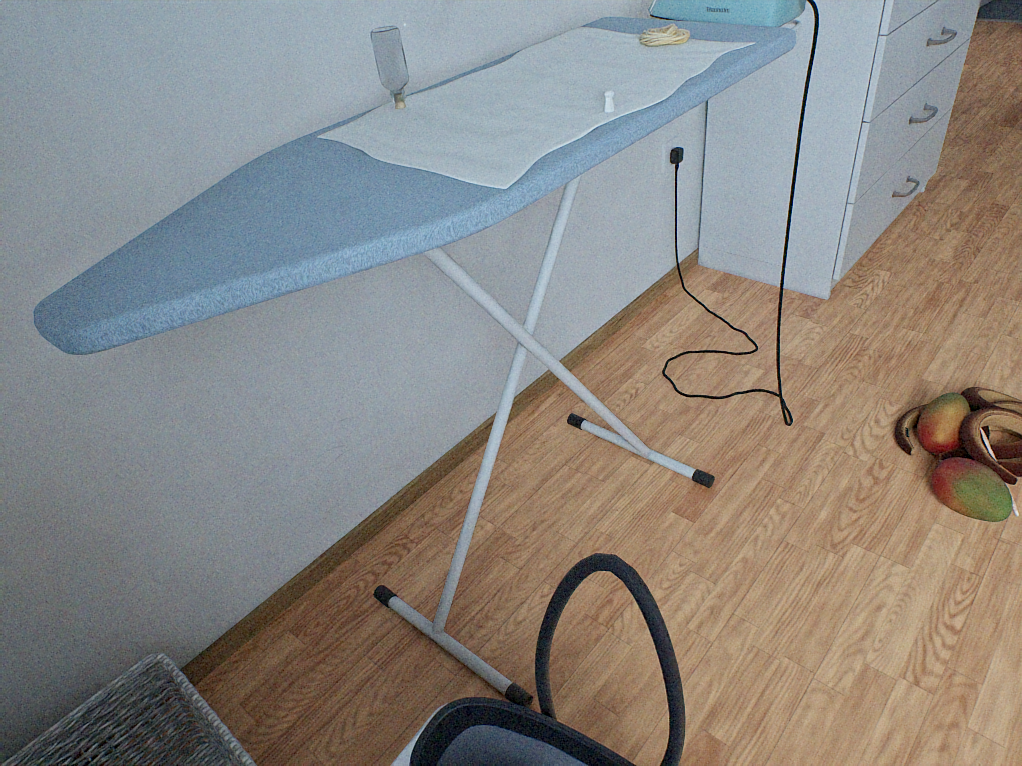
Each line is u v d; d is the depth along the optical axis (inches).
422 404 61.25
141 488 43.90
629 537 58.66
